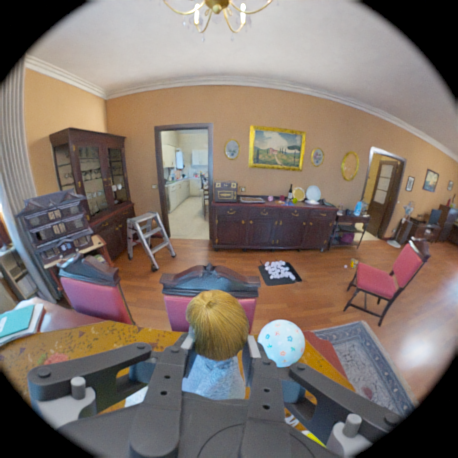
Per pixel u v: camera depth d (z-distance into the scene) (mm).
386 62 771
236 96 2036
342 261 2348
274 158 2438
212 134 2286
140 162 2465
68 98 1240
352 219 2422
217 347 80
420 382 481
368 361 846
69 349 411
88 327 536
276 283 1934
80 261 632
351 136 2193
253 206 2279
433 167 2197
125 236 2516
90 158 1592
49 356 347
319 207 2280
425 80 672
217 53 1290
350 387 329
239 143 2355
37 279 1083
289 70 1514
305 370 57
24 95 667
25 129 835
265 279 2012
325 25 652
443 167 2141
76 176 1410
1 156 626
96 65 1105
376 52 714
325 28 685
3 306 693
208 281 643
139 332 573
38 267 1118
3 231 851
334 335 1171
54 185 1371
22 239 965
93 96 1648
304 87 1863
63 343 424
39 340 385
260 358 71
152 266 2049
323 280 1945
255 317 1467
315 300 1628
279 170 2526
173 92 1992
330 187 2618
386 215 2927
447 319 841
